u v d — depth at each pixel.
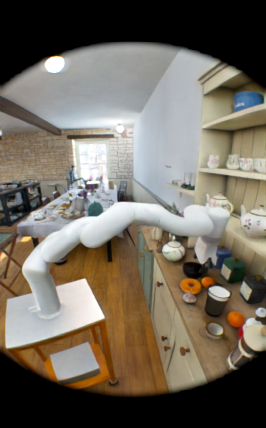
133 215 0.506
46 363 0.961
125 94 2.924
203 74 0.776
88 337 1.390
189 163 1.657
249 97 0.593
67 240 0.576
